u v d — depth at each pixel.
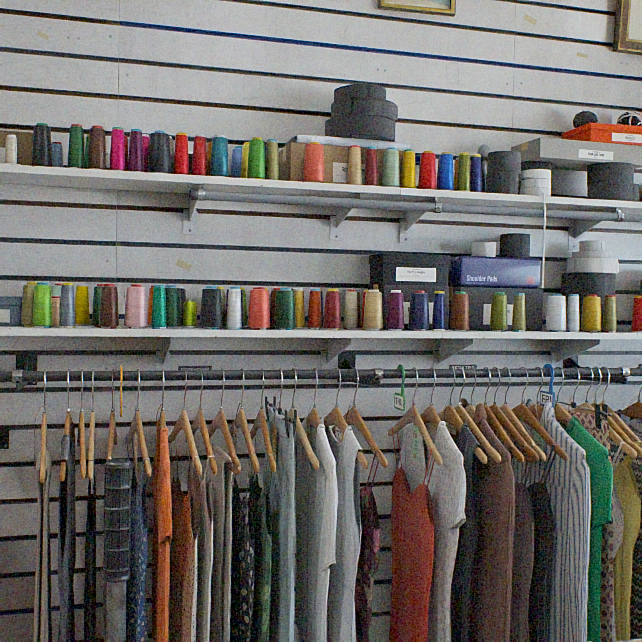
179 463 2.294
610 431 2.223
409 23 2.436
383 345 2.448
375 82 2.413
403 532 2.221
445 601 2.057
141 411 2.260
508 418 2.231
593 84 2.614
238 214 2.330
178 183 2.070
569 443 2.128
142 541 1.845
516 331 2.322
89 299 2.212
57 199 2.181
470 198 2.259
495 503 2.067
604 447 2.110
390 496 2.471
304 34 2.350
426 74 2.457
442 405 2.508
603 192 2.436
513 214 2.290
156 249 2.256
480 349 2.536
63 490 1.963
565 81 2.586
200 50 2.271
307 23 2.351
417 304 2.232
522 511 2.147
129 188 2.187
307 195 2.263
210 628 2.052
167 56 2.247
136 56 2.224
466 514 2.093
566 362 2.617
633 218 2.394
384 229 2.437
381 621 2.477
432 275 2.327
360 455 1.955
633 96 2.655
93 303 2.075
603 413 2.176
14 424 2.171
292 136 2.351
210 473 1.924
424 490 2.075
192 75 2.267
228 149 2.301
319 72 2.366
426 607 2.058
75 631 2.232
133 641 1.977
